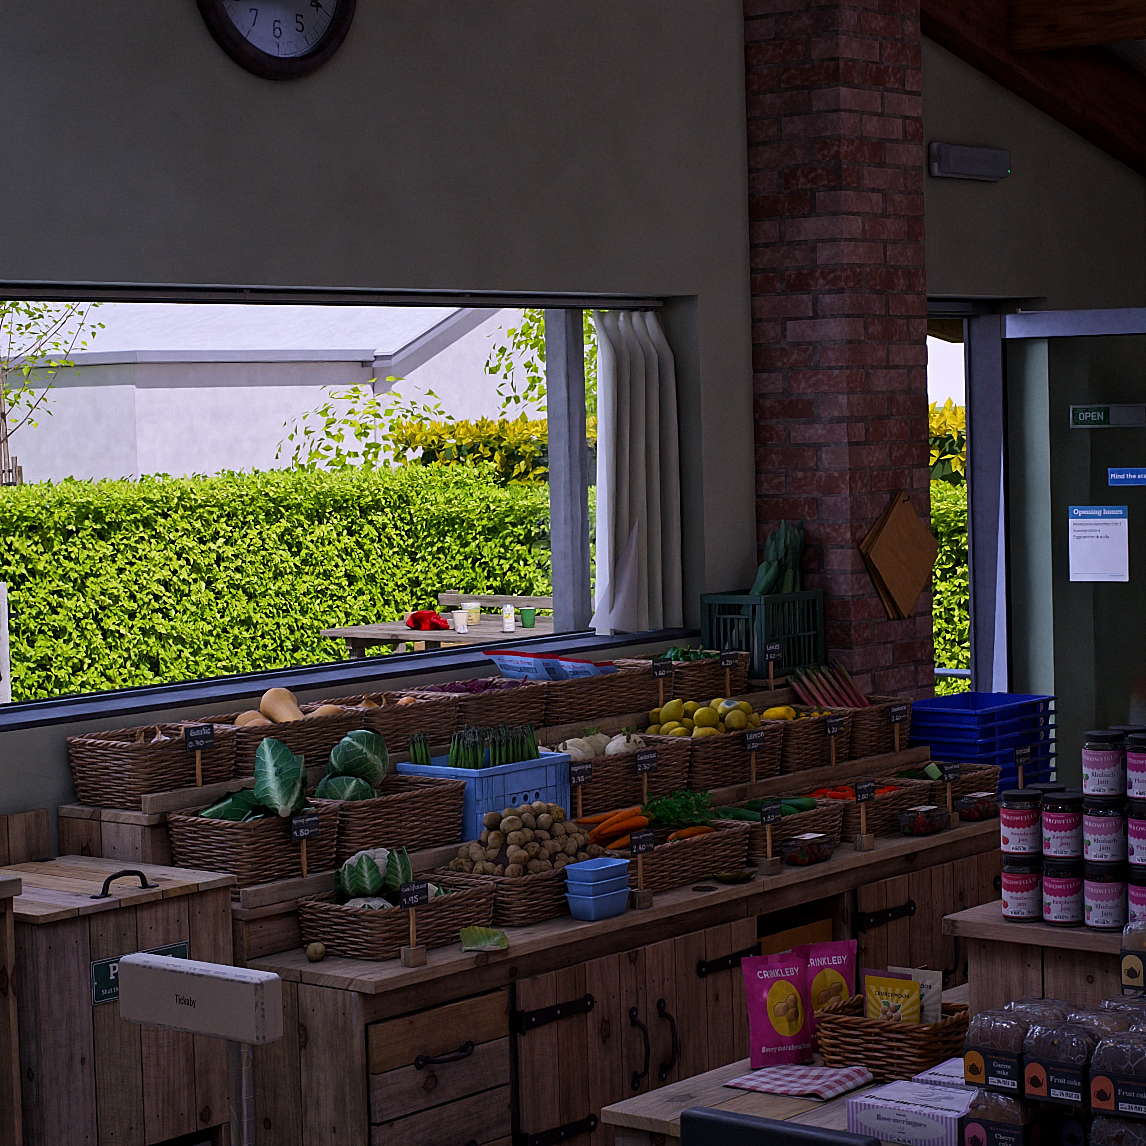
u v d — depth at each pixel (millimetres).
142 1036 5603
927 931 7245
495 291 7416
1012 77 9255
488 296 7601
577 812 6699
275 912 5888
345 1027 5657
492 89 7328
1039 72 9308
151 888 5647
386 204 7019
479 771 6438
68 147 6212
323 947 5806
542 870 6207
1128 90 9792
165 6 6431
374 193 6984
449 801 6374
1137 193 10106
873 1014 4678
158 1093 5639
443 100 7180
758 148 8195
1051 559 9661
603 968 6193
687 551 8130
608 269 7720
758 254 8218
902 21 8251
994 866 7506
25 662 13337
